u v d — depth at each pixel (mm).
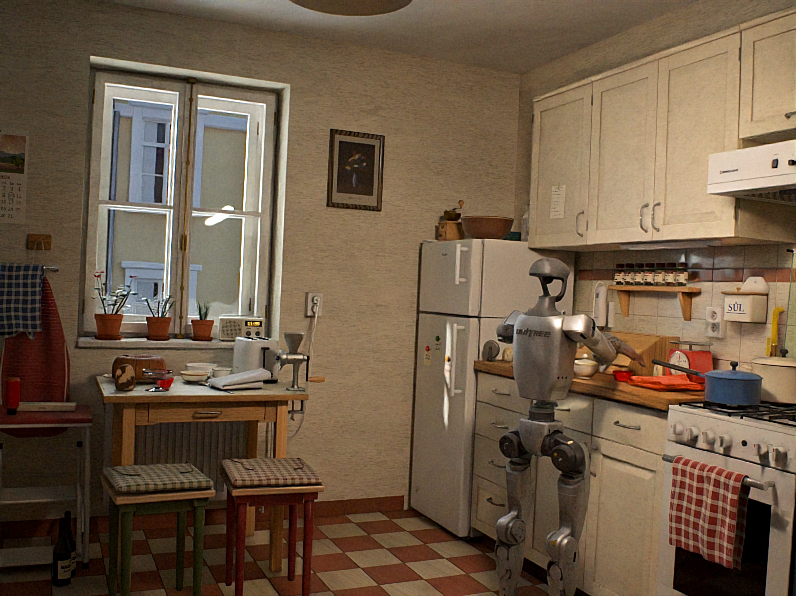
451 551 3542
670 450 2441
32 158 3395
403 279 4163
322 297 3930
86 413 3195
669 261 3291
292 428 3927
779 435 2077
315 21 3686
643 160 3002
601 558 2761
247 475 2802
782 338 2755
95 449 3536
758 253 2867
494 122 4372
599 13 3404
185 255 3830
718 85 2658
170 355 3668
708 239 2743
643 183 2999
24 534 3406
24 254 3391
